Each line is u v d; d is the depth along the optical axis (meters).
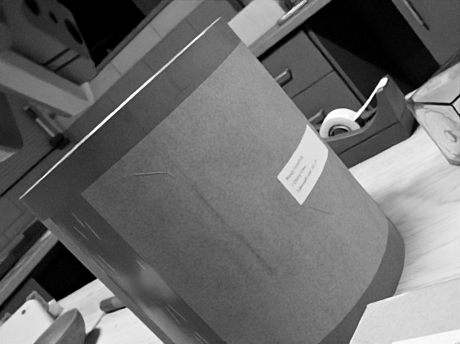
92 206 0.387
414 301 0.262
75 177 0.379
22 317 1.016
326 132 0.705
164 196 0.379
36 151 3.637
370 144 0.668
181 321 0.418
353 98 2.327
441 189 0.508
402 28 2.682
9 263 2.779
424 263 0.439
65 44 0.111
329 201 0.424
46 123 3.791
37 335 0.979
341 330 0.413
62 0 9.399
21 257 2.869
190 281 0.398
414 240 0.475
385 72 2.640
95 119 3.746
